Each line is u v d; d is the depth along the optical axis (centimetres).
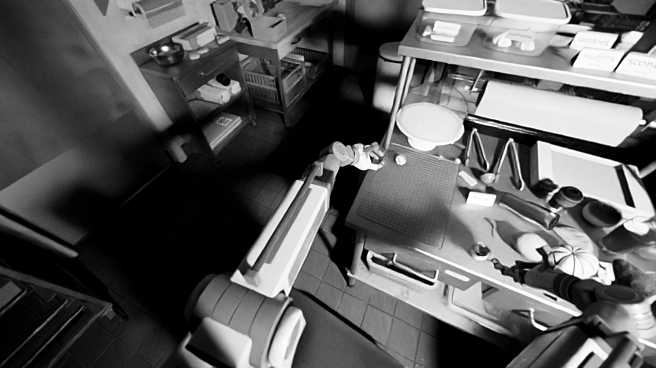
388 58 217.9
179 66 169.1
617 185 90.4
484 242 81.0
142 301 153.9
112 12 151.2
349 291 154.5
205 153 222.1
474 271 75.1
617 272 71.2
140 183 208.7
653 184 201.6
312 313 51.3
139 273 165.3
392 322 143.1
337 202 198.3
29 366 134.2
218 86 217.2
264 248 41.5
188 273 164.5
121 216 195.1
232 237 180.7
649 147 195.4
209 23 213.7
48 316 112.5
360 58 310.5
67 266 169.8
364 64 313.8
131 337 141.6
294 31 205.0
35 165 146.0
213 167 227.2
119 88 172.9
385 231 84.6
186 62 172.8
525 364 35.8
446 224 83.5
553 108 71.4
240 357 32.6
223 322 35.4
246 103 240.9
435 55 73.8
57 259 165.5
